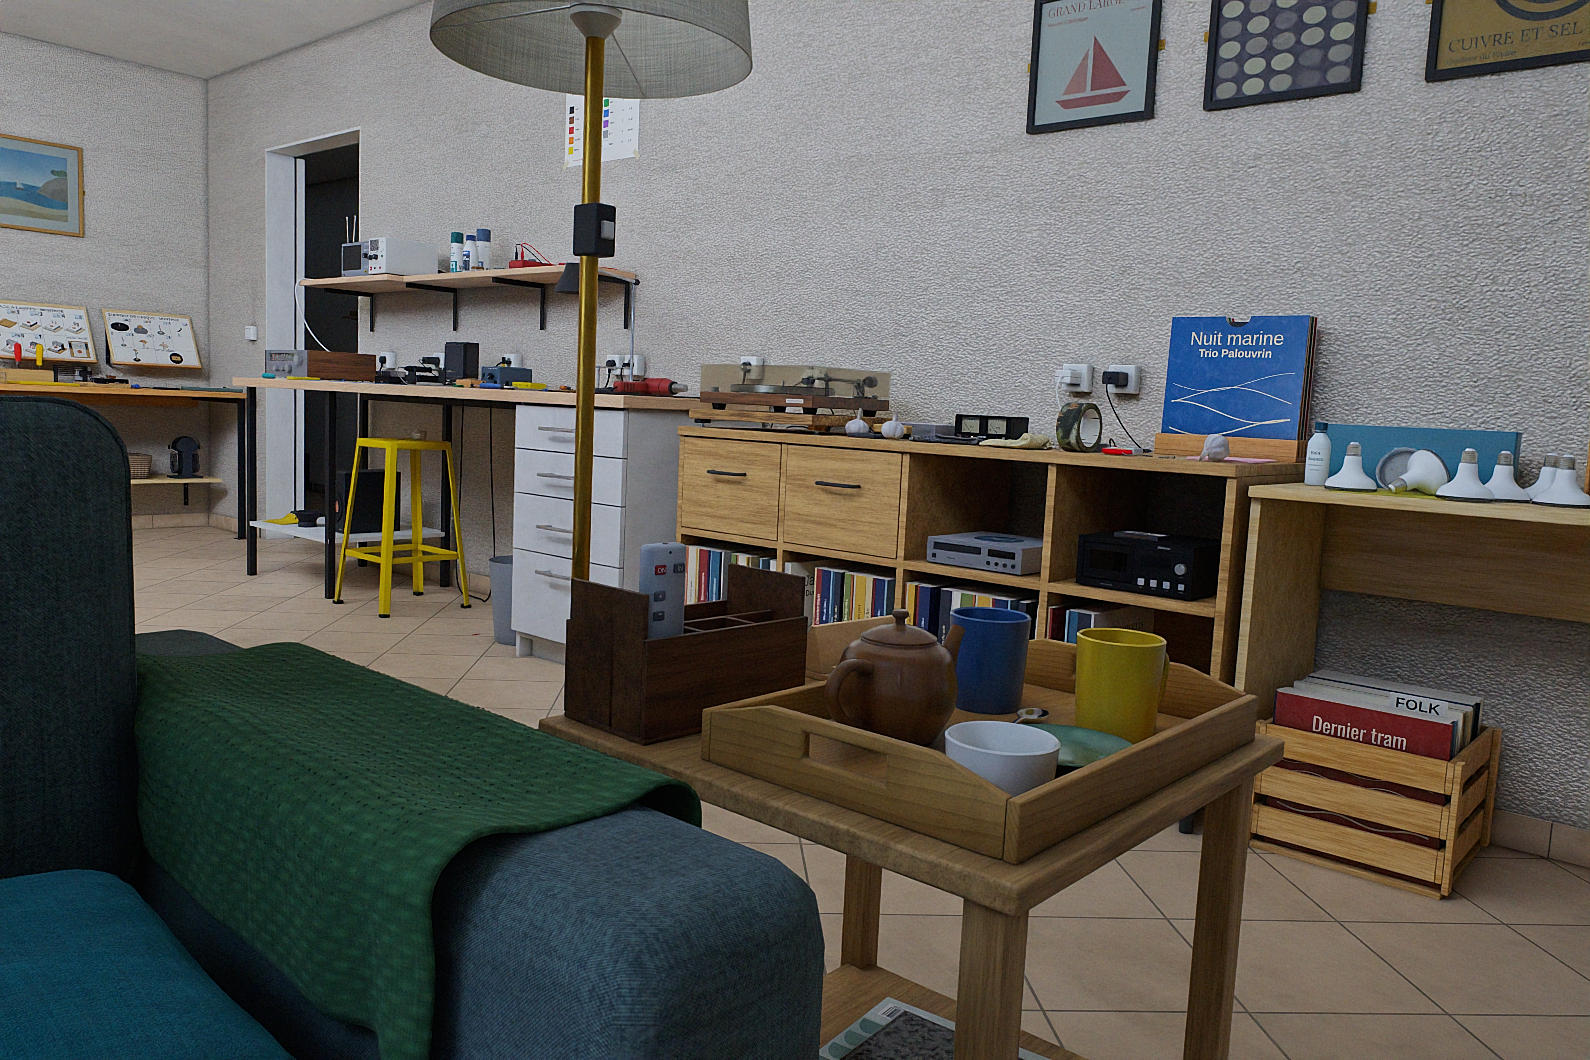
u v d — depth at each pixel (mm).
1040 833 808
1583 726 2330
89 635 855
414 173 5064
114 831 880
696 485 3271
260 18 5270
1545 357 2341
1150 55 2834
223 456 6500
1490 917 2065
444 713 879
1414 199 2484
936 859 795
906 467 2790
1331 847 2251
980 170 3186
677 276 4001
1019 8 3083
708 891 612
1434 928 2008
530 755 795
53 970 575
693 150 3919
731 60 1433
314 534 4671
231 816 764
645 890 603
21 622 810
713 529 3234
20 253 5829
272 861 730
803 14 3573
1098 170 2958
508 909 613
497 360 4725
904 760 844
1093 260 2979
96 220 6069
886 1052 1214
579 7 1314
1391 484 2187
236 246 6260
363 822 672
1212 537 2810
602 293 4269
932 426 3046
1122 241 2924
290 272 6138
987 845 801
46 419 831
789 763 920
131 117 6141
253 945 759
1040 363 3094
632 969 558
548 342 4496
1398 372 2521
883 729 998
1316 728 2279
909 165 3341
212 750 799
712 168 3864
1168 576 2401
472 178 4778
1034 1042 1296
